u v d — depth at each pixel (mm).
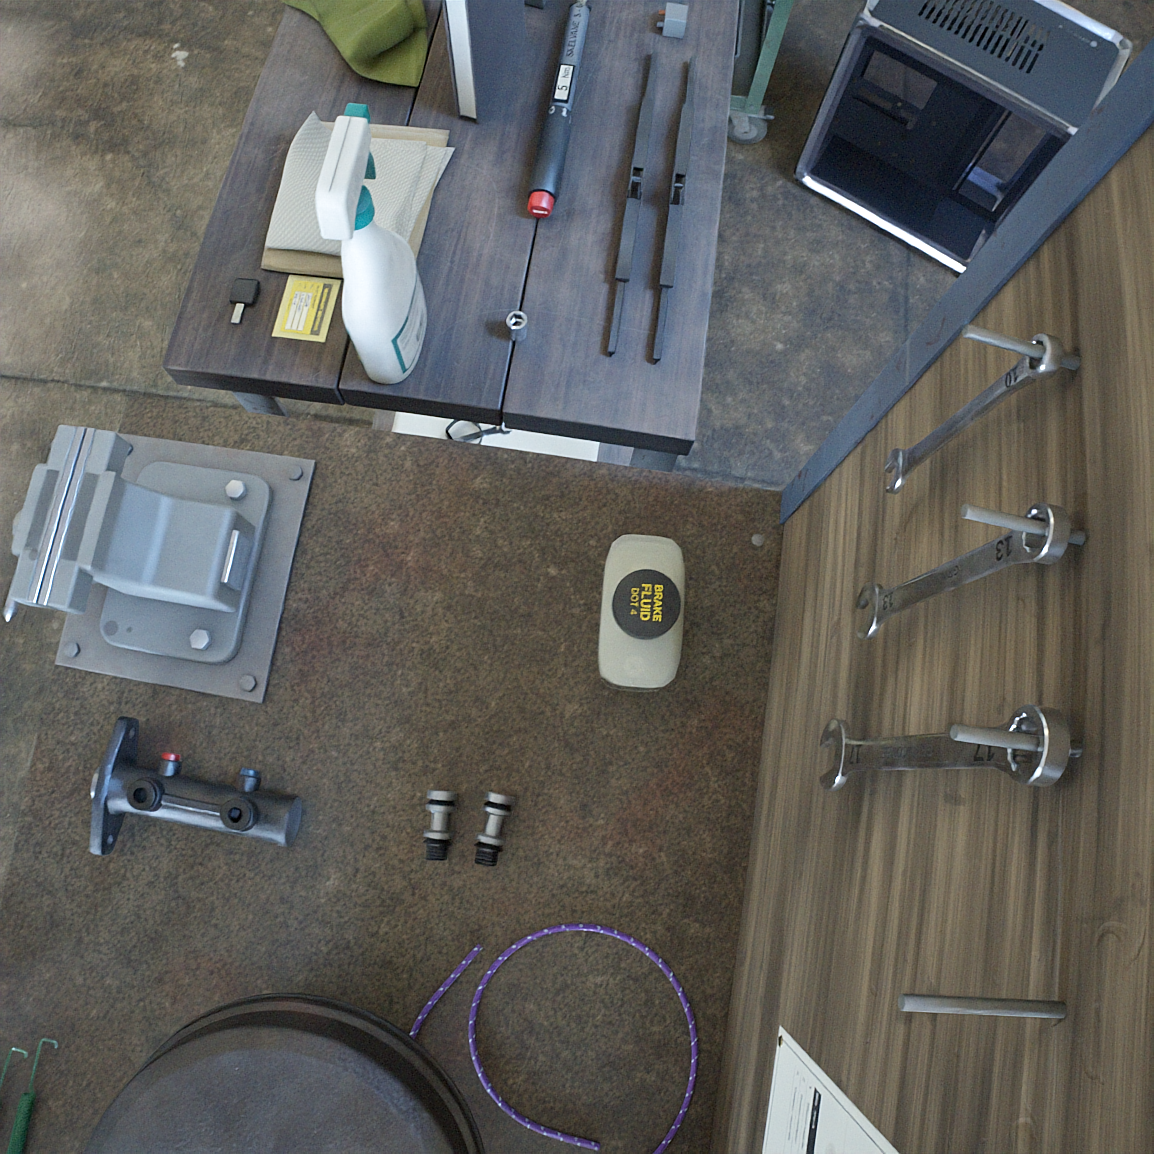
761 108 1821
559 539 761
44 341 1768
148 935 672
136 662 719
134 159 1883
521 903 689
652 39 947
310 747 713
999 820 315
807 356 1800
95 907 675
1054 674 294
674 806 710
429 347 844
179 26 1982
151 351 1766
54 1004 655
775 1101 508
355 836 697
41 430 1719
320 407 1744
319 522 759
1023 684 315
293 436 777
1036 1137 251
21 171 1872
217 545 673
